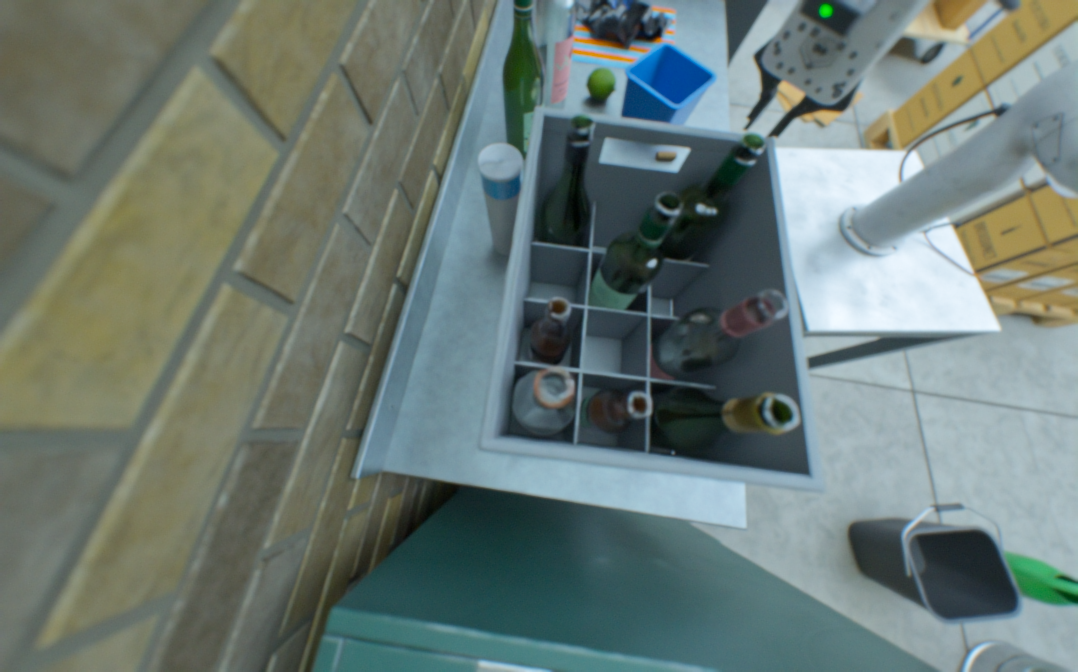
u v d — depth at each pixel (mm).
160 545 210
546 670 277
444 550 441
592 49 816
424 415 525
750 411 265
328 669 269
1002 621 1214
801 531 1277
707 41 848
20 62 129
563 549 520
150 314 185
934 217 546
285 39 240
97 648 187
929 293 620
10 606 149
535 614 323
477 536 516
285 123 251
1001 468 1390
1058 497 1363
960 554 1159
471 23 610
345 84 314
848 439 1397
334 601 445
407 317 496
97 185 158
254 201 241
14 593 150
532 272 566
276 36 233
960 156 487
